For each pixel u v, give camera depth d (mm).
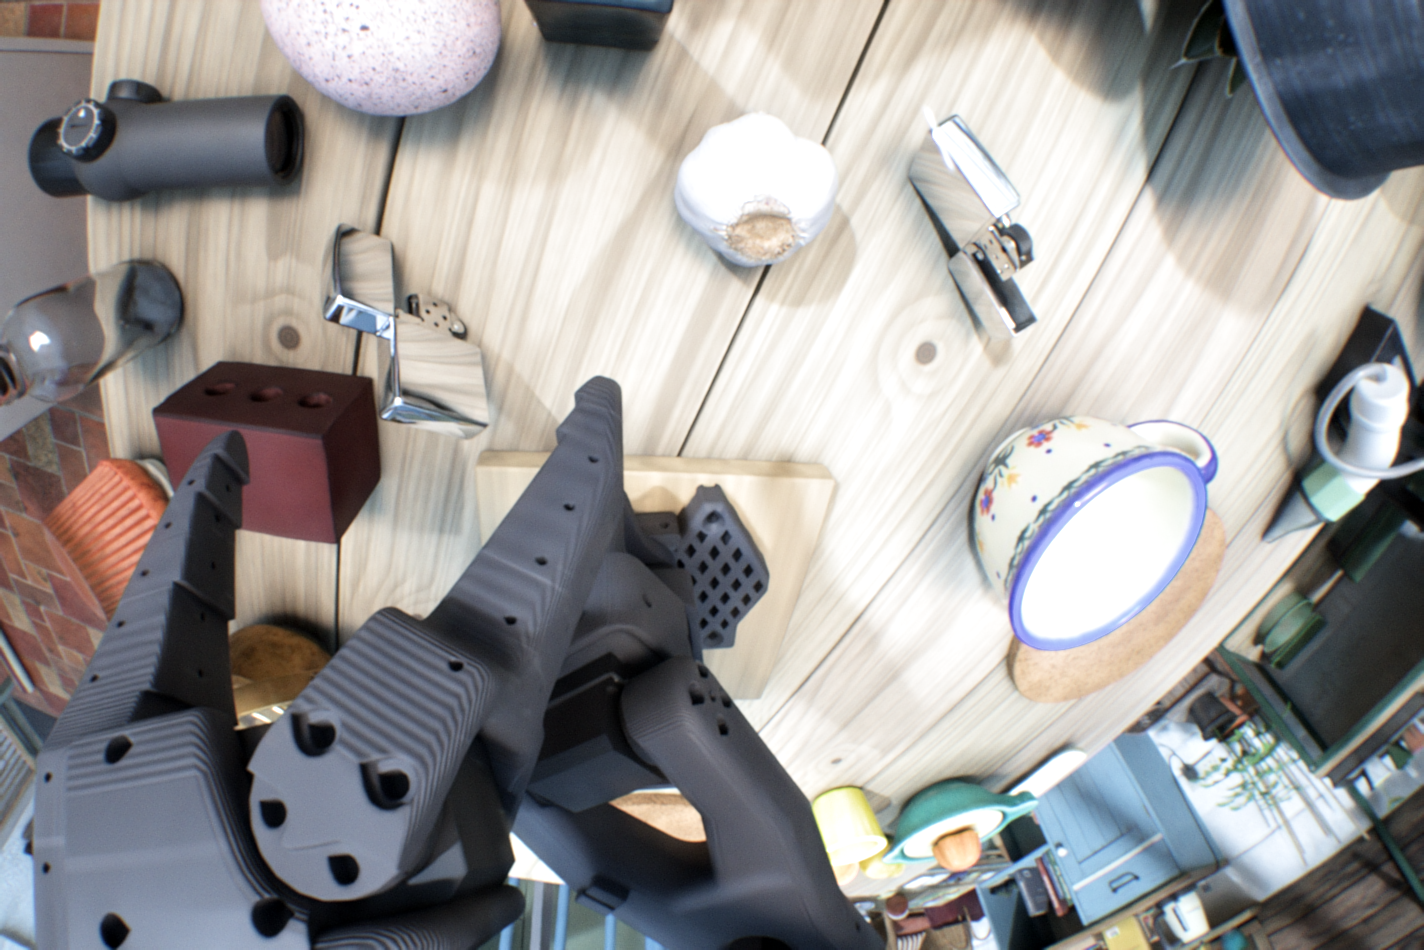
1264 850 1004
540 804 133
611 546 163
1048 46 135
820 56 149
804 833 125
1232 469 239
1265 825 1037
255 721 256
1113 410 221
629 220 185
